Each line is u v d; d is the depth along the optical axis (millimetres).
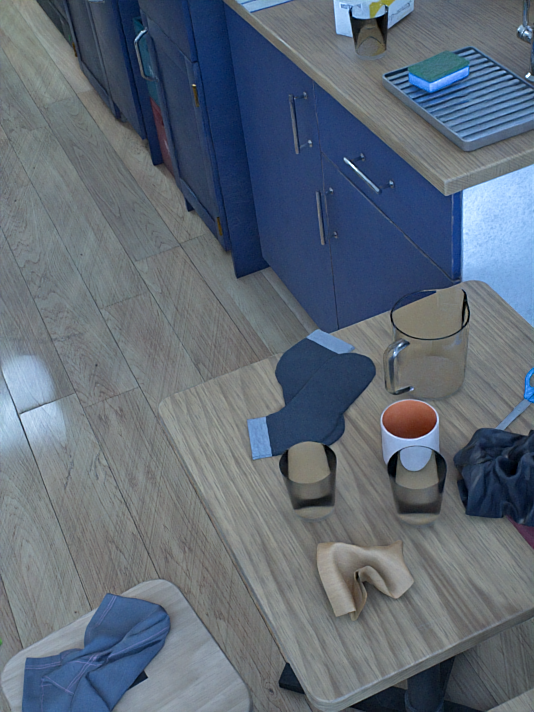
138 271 3197
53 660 1659
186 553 2360
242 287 3074
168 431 1601
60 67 4349
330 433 1544
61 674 1616
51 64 4381
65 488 2555
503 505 1397
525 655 2068
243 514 1457
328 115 2134
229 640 2176
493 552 1359
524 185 1800
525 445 1448
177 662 1632
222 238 3018
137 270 3202
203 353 2872
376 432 1544
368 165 2033
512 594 1308
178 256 3230
